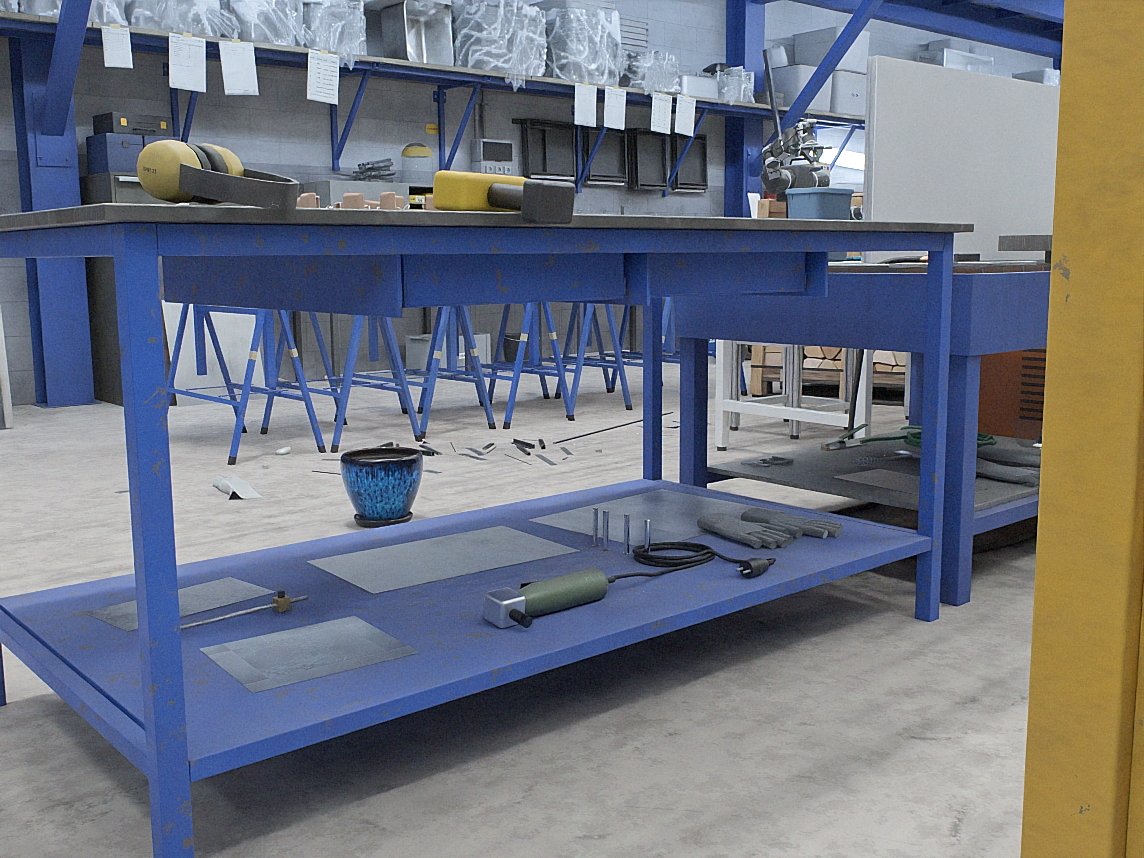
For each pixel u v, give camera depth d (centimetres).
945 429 254.5
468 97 842.2
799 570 229.9
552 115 895.5
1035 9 1145.5
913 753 191.1
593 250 180.5
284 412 620.1
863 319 280.4
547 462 462.2
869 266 318.7
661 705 212.3
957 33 1228.9
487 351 819.3
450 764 188.4
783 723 203.7
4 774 186.1
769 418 581.9
